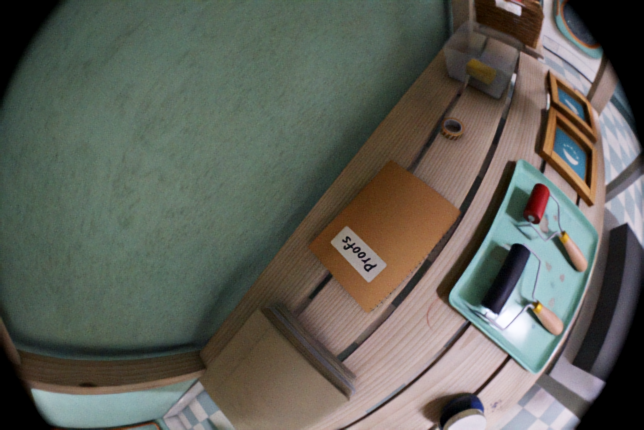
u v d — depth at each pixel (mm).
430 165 301
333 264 314
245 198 299
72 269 126
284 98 239
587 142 114
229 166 247
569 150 159
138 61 97
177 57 122
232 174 257
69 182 99
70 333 127
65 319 119
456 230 258
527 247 173
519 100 234
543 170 199
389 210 300
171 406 598
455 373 192
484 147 262
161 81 127
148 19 74
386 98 394
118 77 92
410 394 208
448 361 204
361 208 321
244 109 212
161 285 261
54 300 101
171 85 137
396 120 351
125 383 178
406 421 189
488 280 213
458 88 308
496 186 241
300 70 225
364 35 241
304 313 321
